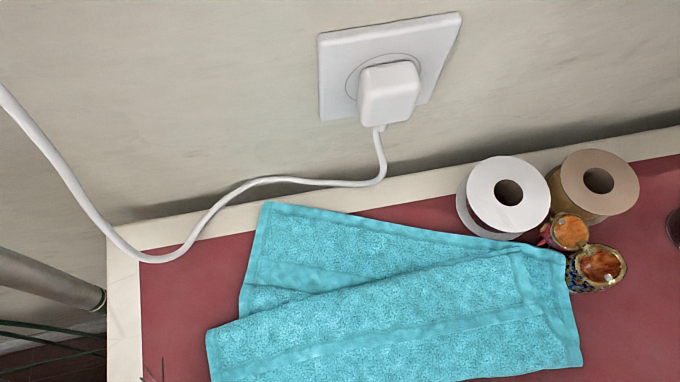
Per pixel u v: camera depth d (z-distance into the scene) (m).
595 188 0.395
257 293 0.357
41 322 0.861
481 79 0.315
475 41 0.271
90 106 0.260
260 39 0.233
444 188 0.404
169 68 0.241
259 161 0.371
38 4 0.191
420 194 0.402
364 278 0.368
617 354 0.354
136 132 0.294
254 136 0.329
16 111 0.189
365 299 0.339
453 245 0.379
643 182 0.405
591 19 0.275
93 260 0.547
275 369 0.340
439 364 0.329
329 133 0.347
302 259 0.375
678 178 0.407
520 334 0.340
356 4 0.223
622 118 0.438
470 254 0.376
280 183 0.426
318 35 0.236
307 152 0.372
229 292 0.370
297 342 0.342
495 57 0.292
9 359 1.050
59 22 0.201
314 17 0.225
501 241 0.374
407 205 0.398
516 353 0.333
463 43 0.271
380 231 0.384
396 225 0.386
